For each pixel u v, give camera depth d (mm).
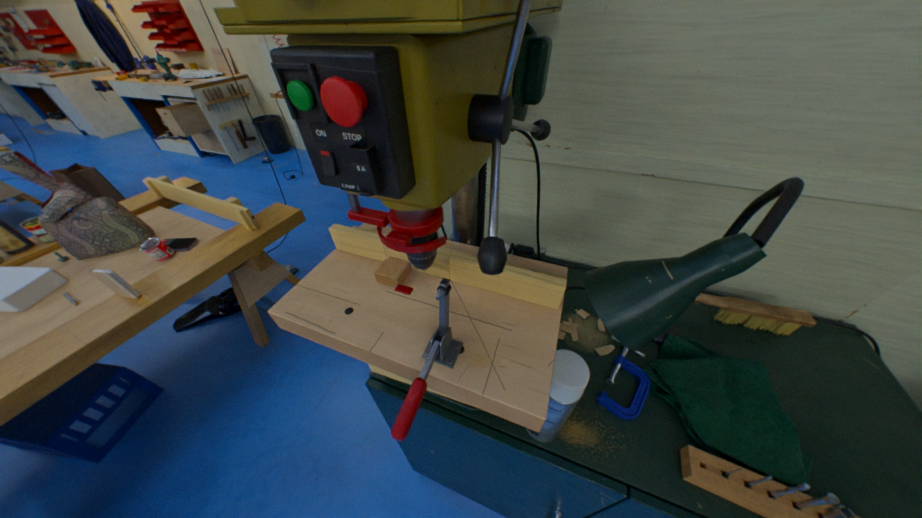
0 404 820
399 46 190
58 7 4095
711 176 621
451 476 931
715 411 519
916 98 459
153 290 1125
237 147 3638
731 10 473
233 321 1803
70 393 1230
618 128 637
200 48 3597
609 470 496
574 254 893
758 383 534
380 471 1198
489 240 270
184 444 1294
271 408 1401
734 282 760
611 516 567
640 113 605
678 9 494
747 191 622
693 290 332
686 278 331
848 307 694
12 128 5195
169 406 1421
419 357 367
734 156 592
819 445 515
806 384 596
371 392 648
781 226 640
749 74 511
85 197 1228
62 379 918
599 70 586
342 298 446
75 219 1231
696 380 565
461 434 594
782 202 321
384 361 378
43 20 4365
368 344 383
